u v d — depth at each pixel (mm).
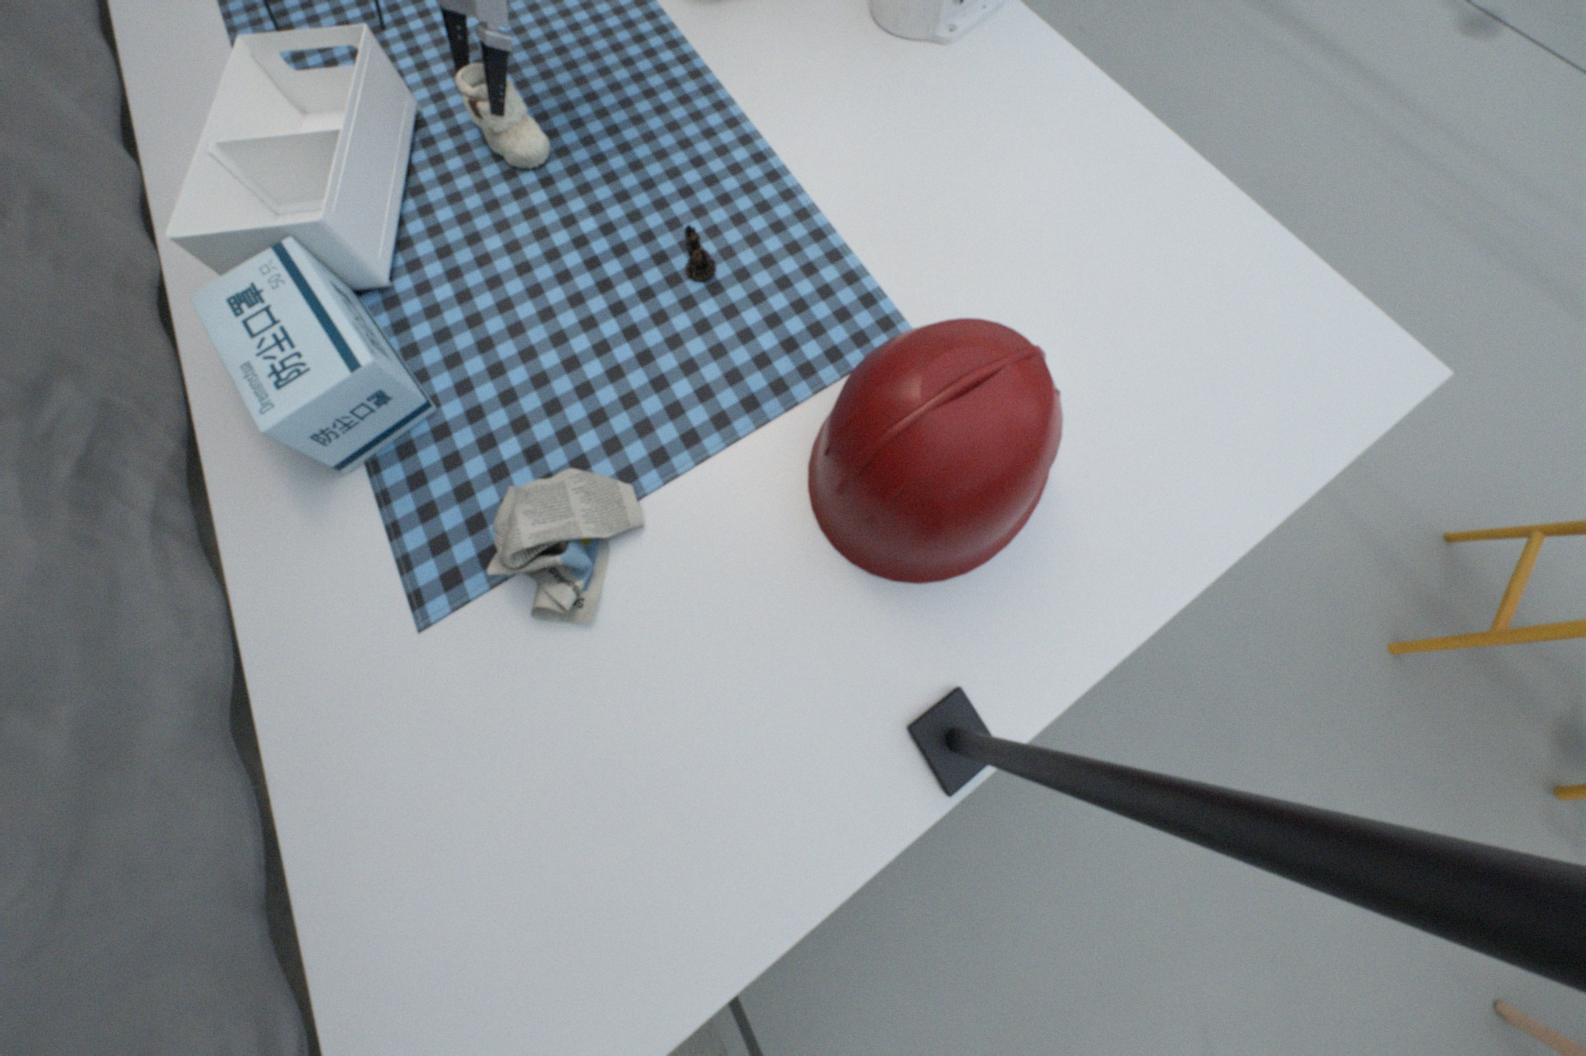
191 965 329
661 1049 358
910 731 420
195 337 553
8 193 467
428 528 483
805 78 713
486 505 492
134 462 458
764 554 480
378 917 381
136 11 741
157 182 629
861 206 633
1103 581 476
